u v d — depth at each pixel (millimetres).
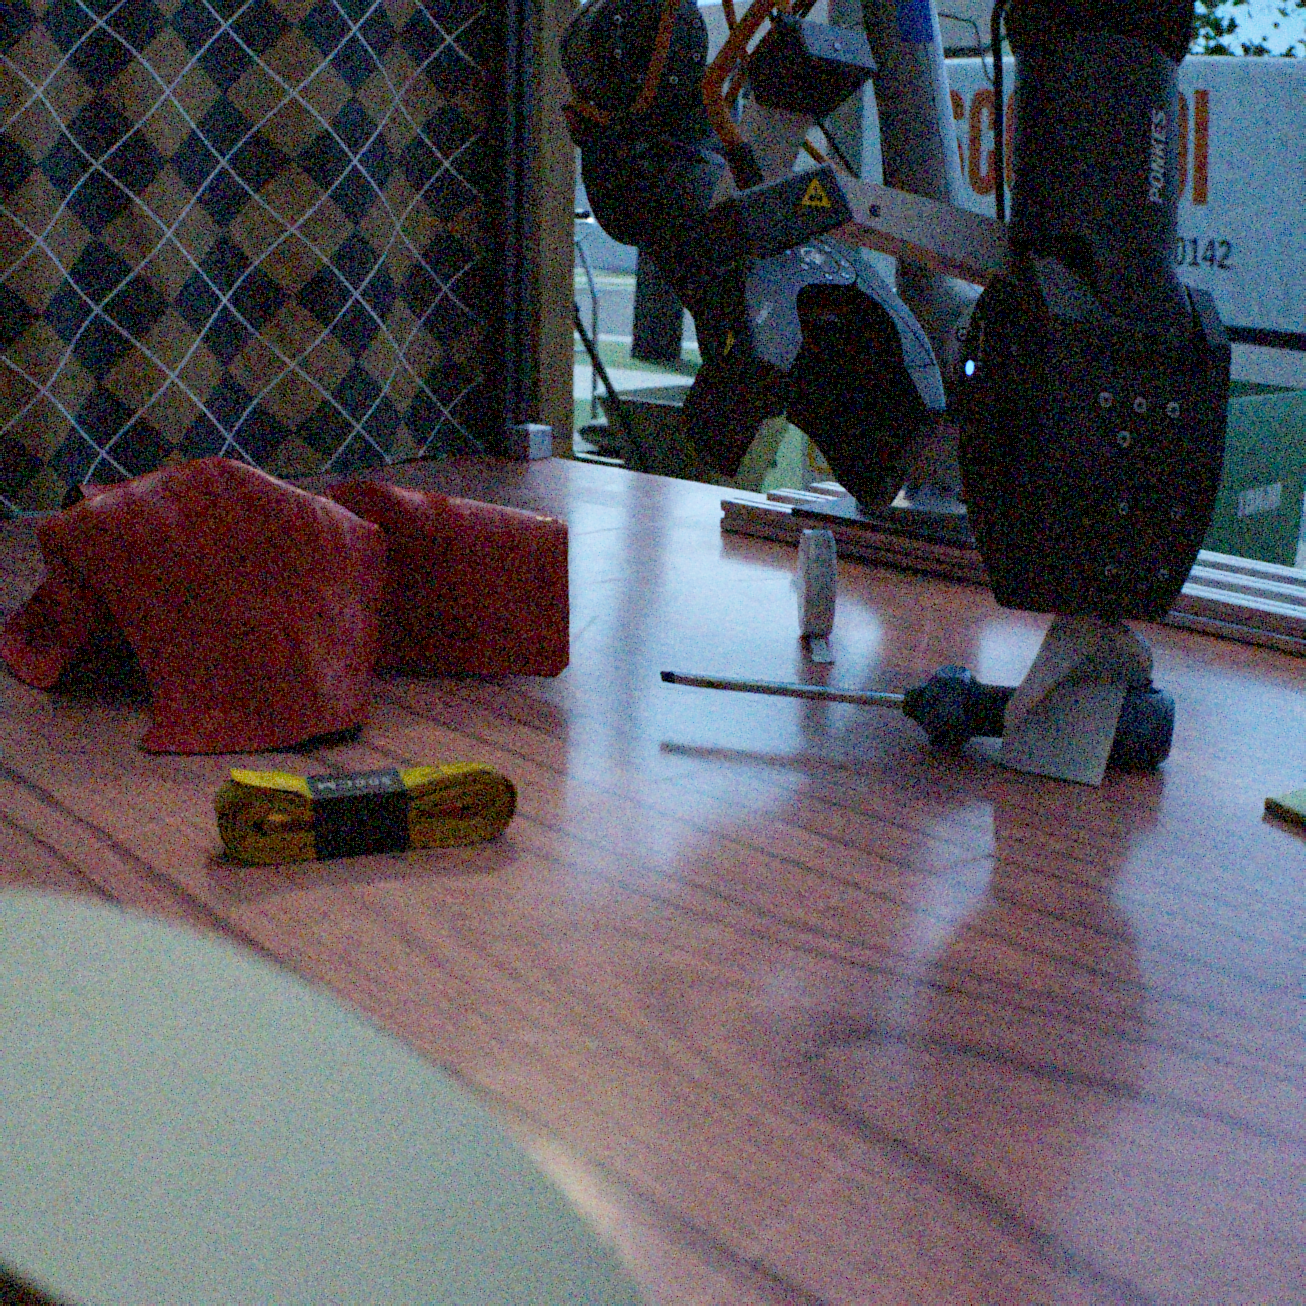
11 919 132
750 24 489
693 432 668
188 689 590
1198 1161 303
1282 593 751
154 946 131
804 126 669
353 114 1144
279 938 409
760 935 418
